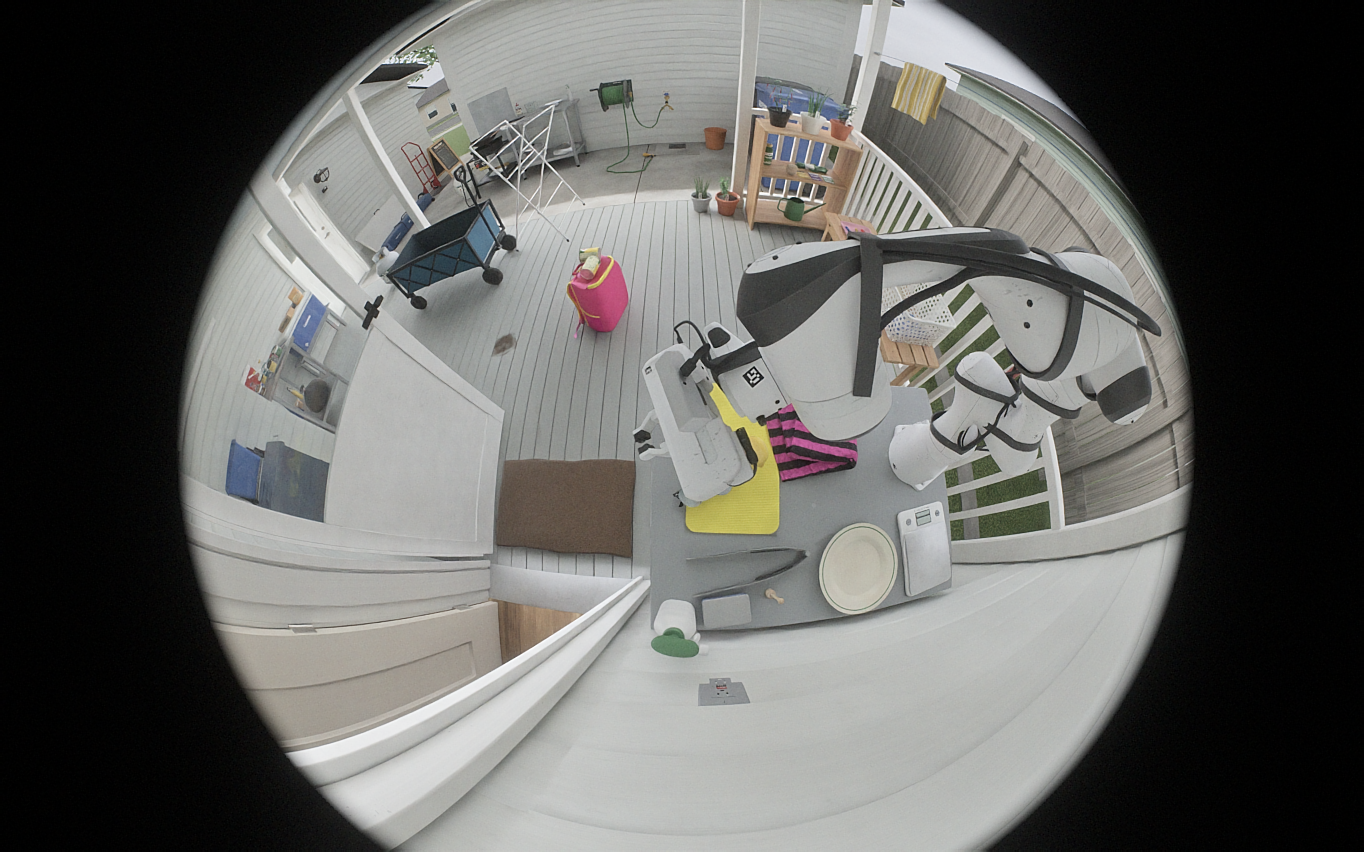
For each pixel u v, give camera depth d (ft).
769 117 3.885
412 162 7.155
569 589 4.258
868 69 2.202
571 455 4.902
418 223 5.527
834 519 2.217
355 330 6.424
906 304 0.603
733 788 0.488
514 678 0.901
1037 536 1.768
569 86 5.500
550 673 1.042
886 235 0.534
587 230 6.669
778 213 6.313
